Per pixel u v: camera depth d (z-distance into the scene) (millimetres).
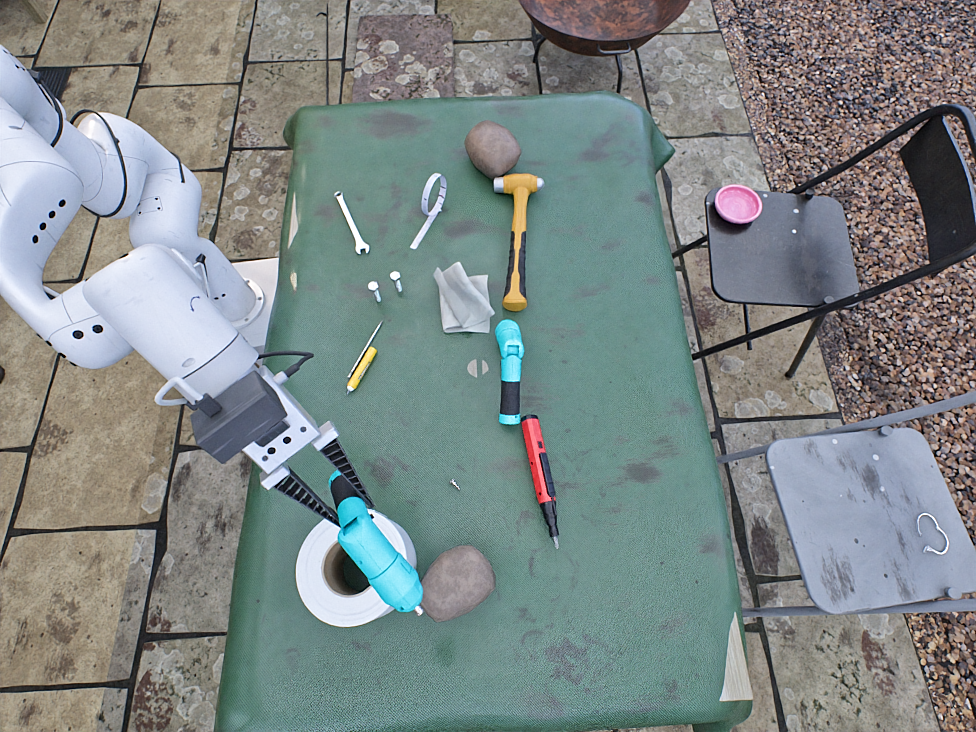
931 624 1430
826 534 1082
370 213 1055
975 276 1843
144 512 1543
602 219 1046
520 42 2295
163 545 1511
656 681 730
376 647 758
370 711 721
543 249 1021
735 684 744
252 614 770
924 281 1836
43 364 1722
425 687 729
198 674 1385
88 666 1393
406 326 959
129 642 1414
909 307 1795
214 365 452
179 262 479
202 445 407
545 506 811
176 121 2124
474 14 2365
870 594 1039
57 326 446
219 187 1998
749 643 1410
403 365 929
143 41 2303
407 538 780
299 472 849
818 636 1417
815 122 2117
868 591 1041
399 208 1059
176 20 2355
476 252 1019
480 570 745
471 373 924
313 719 721
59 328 446
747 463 1594
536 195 1070
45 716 1351
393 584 530
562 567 802
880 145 1246
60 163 496
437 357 935
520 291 948
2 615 1440
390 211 1056
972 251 1016
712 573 786
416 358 934
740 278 1314
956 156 1103
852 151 2060
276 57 2263
